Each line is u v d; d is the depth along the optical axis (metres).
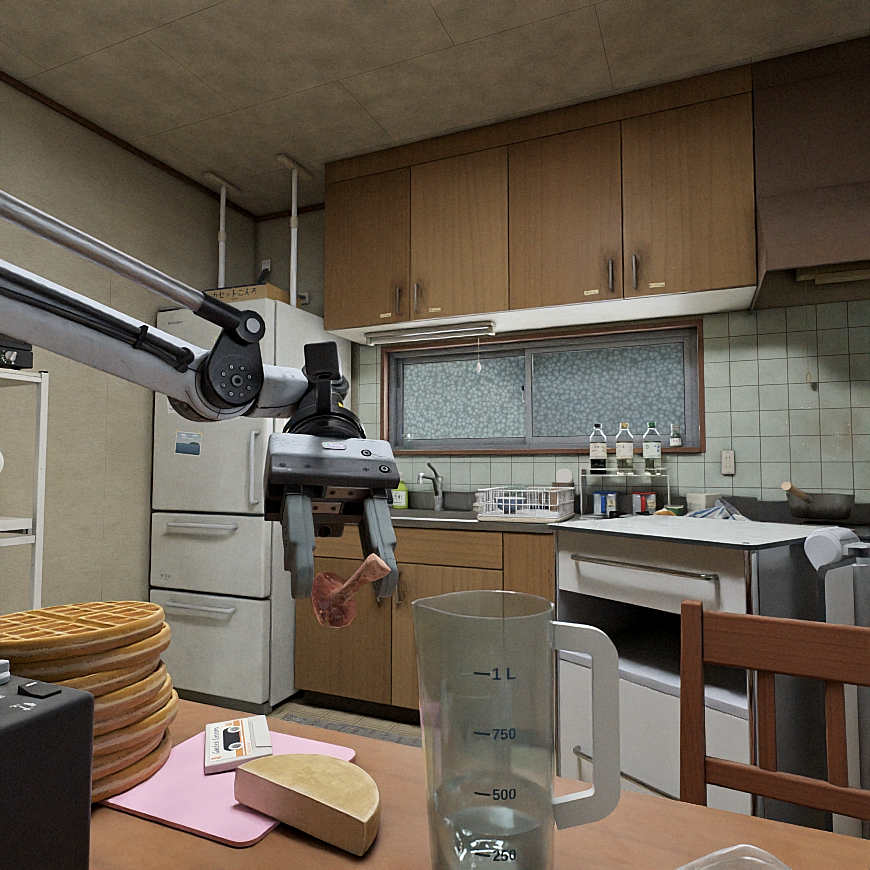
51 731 0.410
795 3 1.830
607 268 2.259
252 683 2.410
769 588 1.035
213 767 0.584
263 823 0.504
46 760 0.406
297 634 2.515
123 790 0.551
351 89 2.248
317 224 3.245
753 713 0.981
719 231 2.113
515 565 2.161
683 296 2.201
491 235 2.450
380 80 2.196
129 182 2.646
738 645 0.859
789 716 1.059
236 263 3.255
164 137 2.577
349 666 2.409
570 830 0.502
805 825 1.078
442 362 3.026
